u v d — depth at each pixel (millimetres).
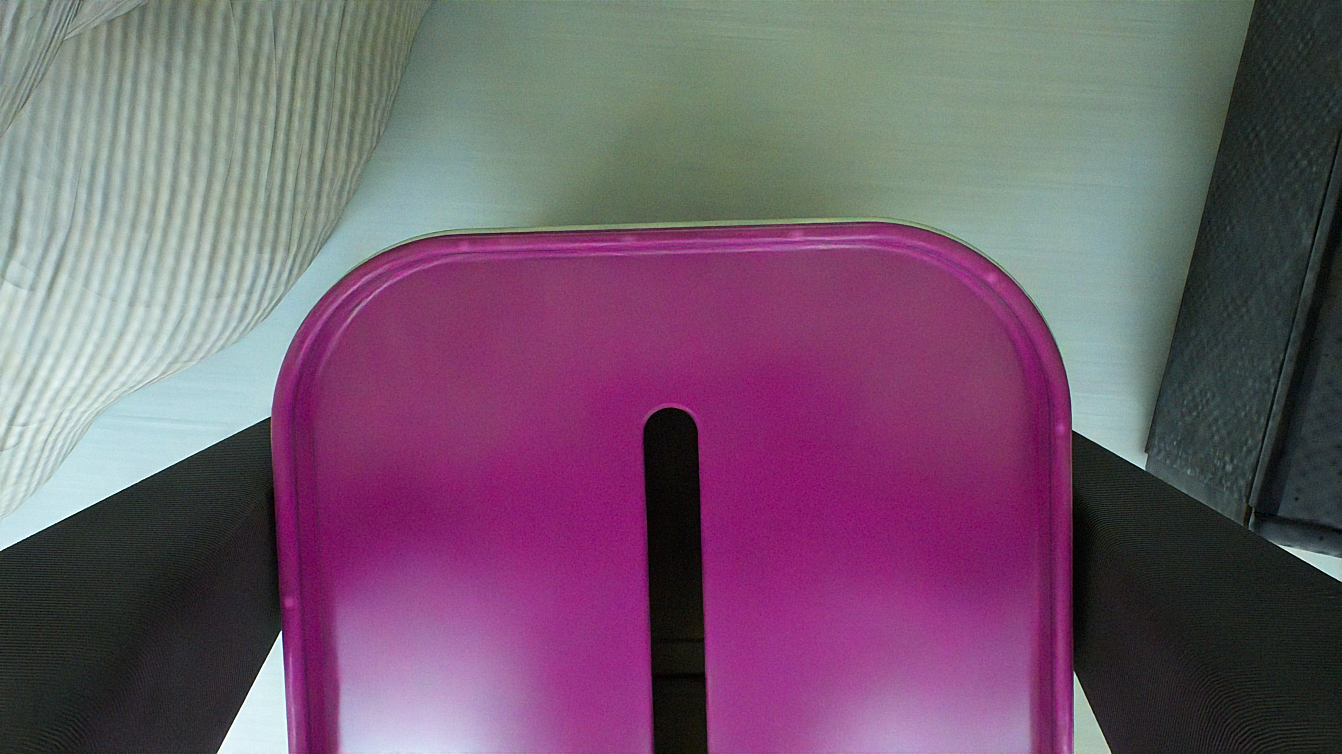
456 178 193
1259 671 84
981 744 113
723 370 112
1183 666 88
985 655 113
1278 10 175
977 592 112
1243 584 97
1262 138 171
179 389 198
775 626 113
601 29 191
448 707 115
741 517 113
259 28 146
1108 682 102
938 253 105
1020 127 190
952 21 189
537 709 115
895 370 111
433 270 112
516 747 115
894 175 191
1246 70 182
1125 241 191
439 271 112
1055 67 189
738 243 105
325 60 151
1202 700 84
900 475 112
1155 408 190
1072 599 106
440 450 113
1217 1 187
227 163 146
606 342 112
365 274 106
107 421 198
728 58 190
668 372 112
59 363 148
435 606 114
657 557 192
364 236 195
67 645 84
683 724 176
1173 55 188
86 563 95
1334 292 145
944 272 110
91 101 138
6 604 89
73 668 81
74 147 138
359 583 114
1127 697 98
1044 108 189
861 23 189
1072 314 192
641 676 114
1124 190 190
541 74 192
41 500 200
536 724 115
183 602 92
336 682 115
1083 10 188
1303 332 147
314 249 162
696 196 192
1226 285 173
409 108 193
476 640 114
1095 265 191
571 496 113
